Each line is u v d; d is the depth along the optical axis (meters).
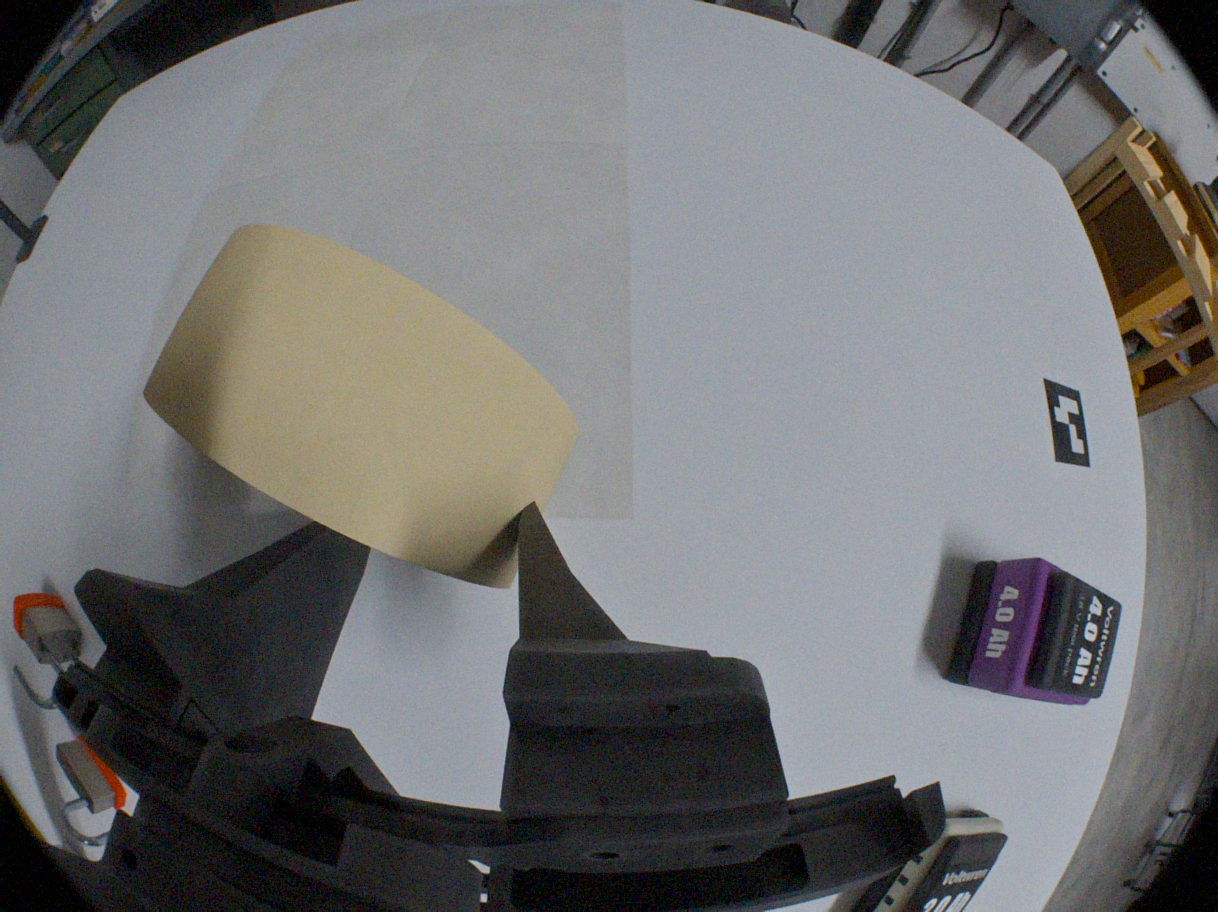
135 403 0.192
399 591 0.191
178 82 0.262
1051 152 0.767
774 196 0.252
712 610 0.200
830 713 0.193
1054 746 0.192
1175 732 0.887
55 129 0.286
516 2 0.290
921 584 0.210
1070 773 0.187
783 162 0.260
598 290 0.227
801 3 0.687
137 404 0.192
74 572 0.163
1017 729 0.195
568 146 0.247
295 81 0.255
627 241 0.235
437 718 0.180
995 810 0.181
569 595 0.083
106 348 0.196
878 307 0.242
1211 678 0.988
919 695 0.197
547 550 0.098
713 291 0.233
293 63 0.262
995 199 0.288
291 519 0.192
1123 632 0.215
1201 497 1.228
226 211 0.224
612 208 0.239
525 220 0.233
